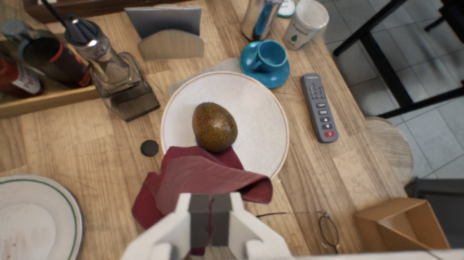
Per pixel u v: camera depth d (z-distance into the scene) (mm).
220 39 425
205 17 434
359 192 382
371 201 381
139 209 297
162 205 223
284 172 365
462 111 1566
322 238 343
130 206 303
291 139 387
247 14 387
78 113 328
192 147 307
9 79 262
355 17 1652
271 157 331
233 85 358
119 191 306
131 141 330
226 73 348
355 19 1645
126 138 330
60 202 276
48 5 225
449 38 1813
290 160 374
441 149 1412
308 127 402
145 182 314
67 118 322
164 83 372
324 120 393
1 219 266
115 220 294
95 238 283
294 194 356
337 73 459
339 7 1651
